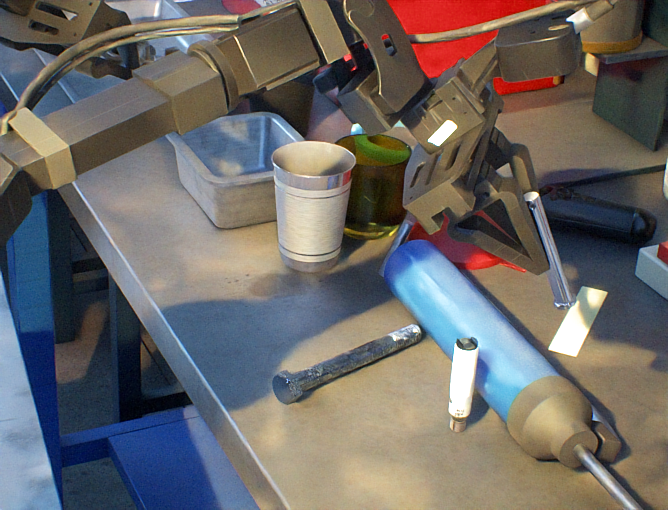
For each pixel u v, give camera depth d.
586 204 1.337
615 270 1.296
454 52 1.603
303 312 1.201
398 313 1.208
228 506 1.995
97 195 1.380
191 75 0.793
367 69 0.867
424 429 1.058
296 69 0.793
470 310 1.109
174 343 1.158
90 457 2.130
